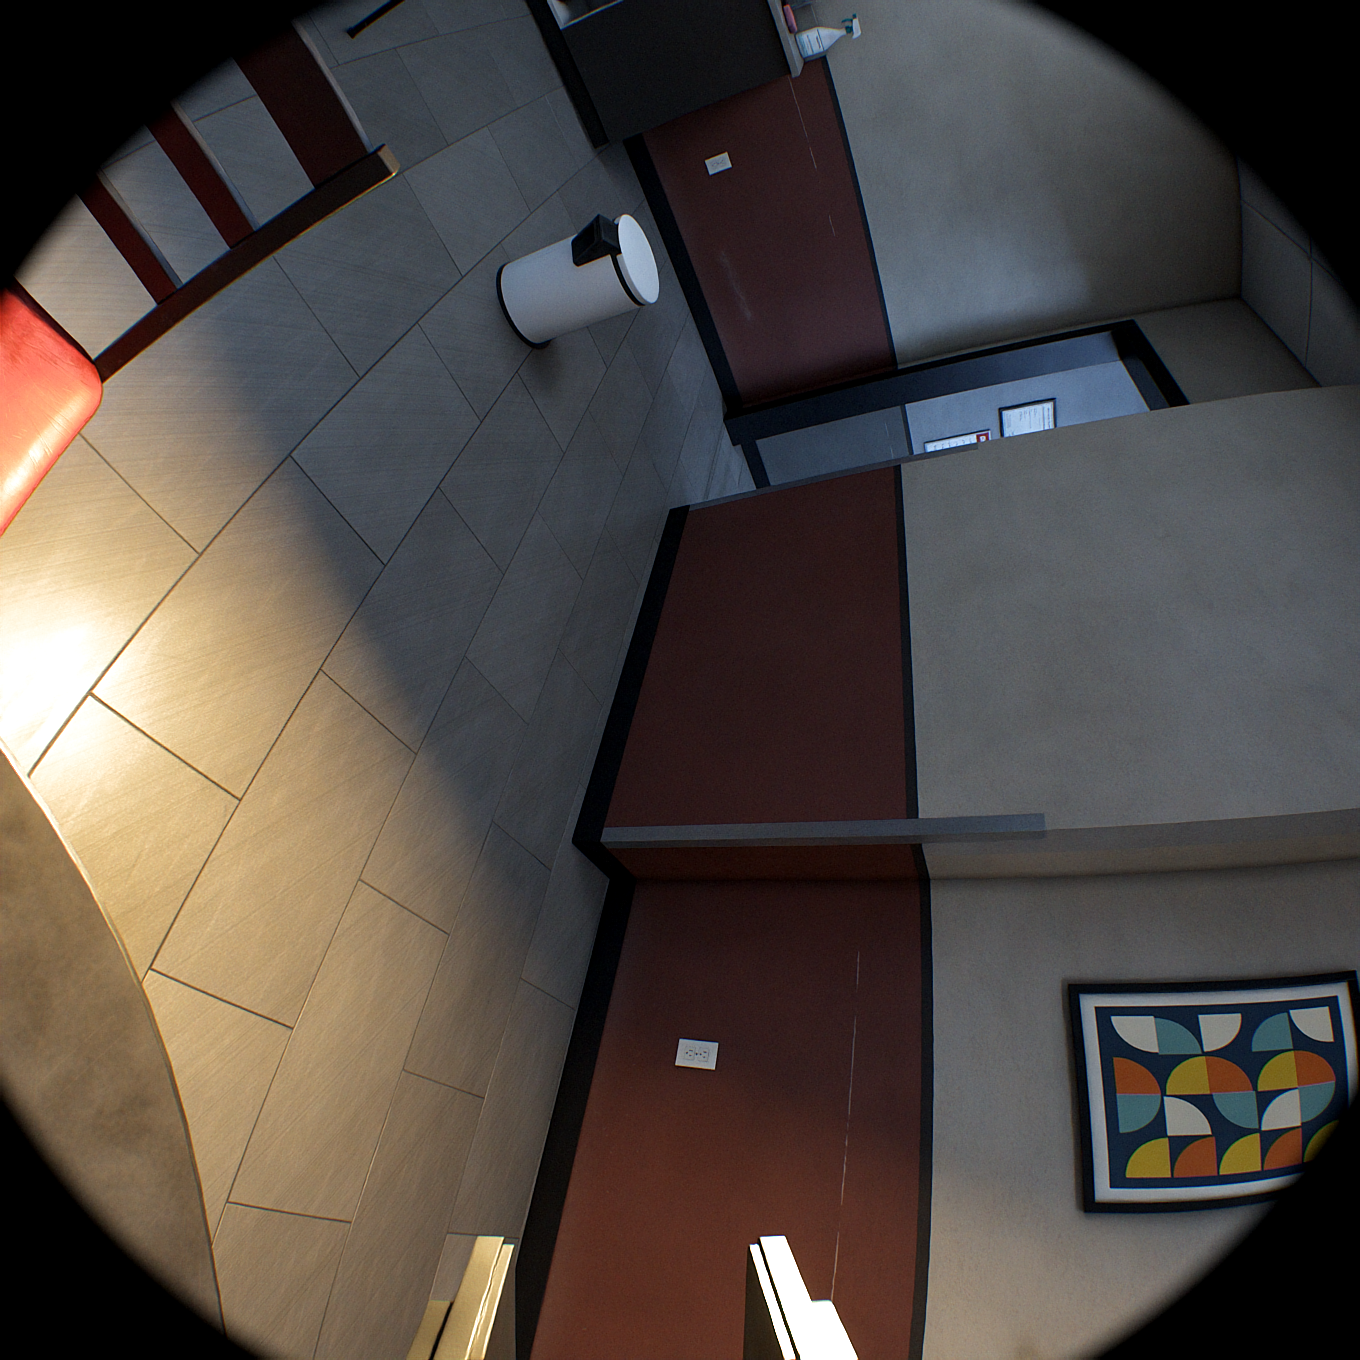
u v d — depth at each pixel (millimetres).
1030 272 3153
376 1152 1283
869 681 2027
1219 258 2856
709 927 2017
